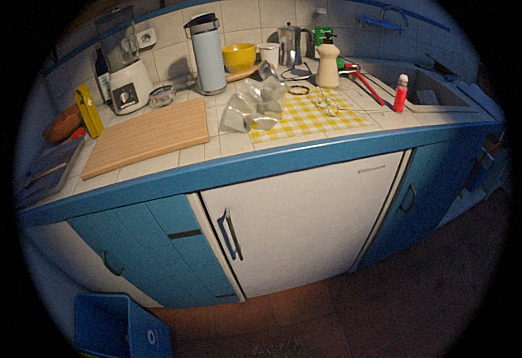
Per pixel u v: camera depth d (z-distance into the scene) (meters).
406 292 0.979
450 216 1.188
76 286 0.701
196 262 0.668
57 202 0.387
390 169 0.587
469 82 1.091
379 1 0.718
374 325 0.892
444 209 0.903
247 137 0.476
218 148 0.458
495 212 1.168
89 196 0.396
